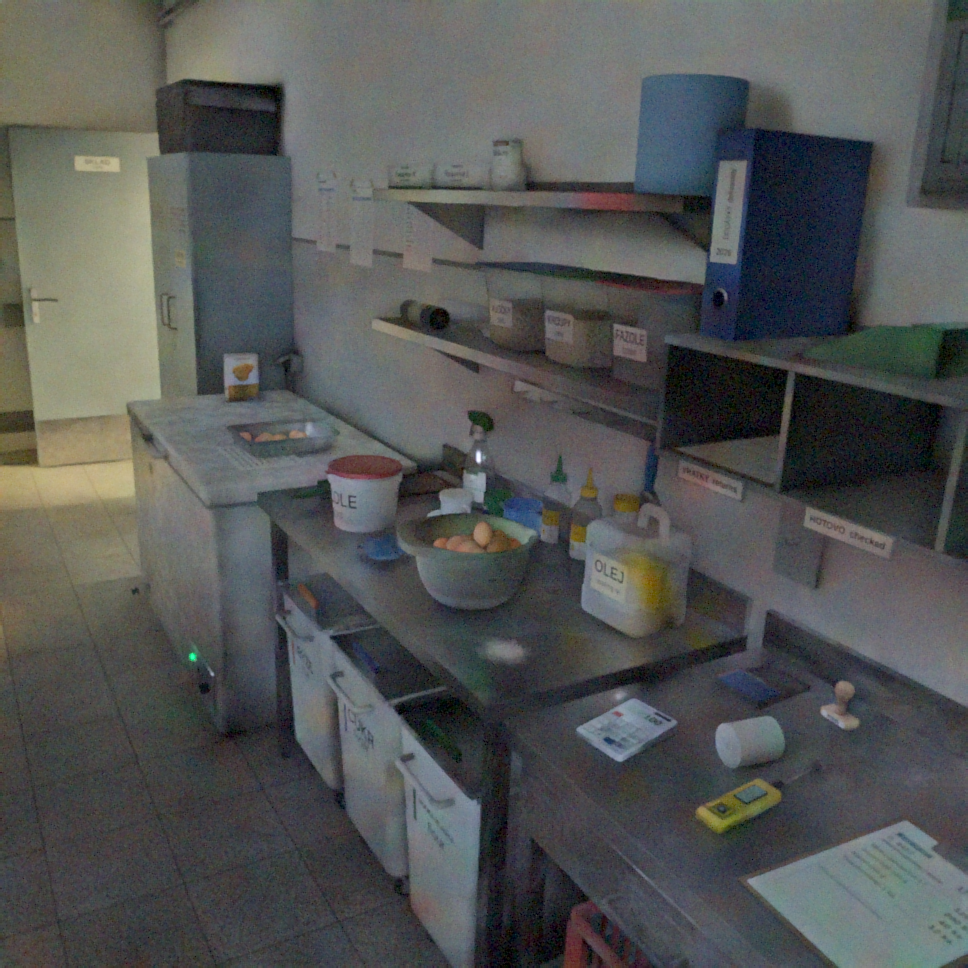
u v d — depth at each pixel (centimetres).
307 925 223.6
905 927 111.0
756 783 135.9
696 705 161.3
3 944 212.9
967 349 120.8
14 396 579.4
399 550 222.8
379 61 311.2
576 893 198.5
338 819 263.0
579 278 186.4
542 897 163.0
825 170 146.6
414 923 225.8
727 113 158.4
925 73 143.0
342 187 350.9
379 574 212.3
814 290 152.7
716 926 113.0
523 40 237.4
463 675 168.6
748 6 172.8
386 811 220.6
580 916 159.5
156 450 331.6
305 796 272.5
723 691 166.3
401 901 232.8
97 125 561.3
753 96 174.5
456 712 212.0
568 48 221.6
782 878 119.0
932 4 141.3
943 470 147.9
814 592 176.1
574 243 229.0
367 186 330.8
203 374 395.5
